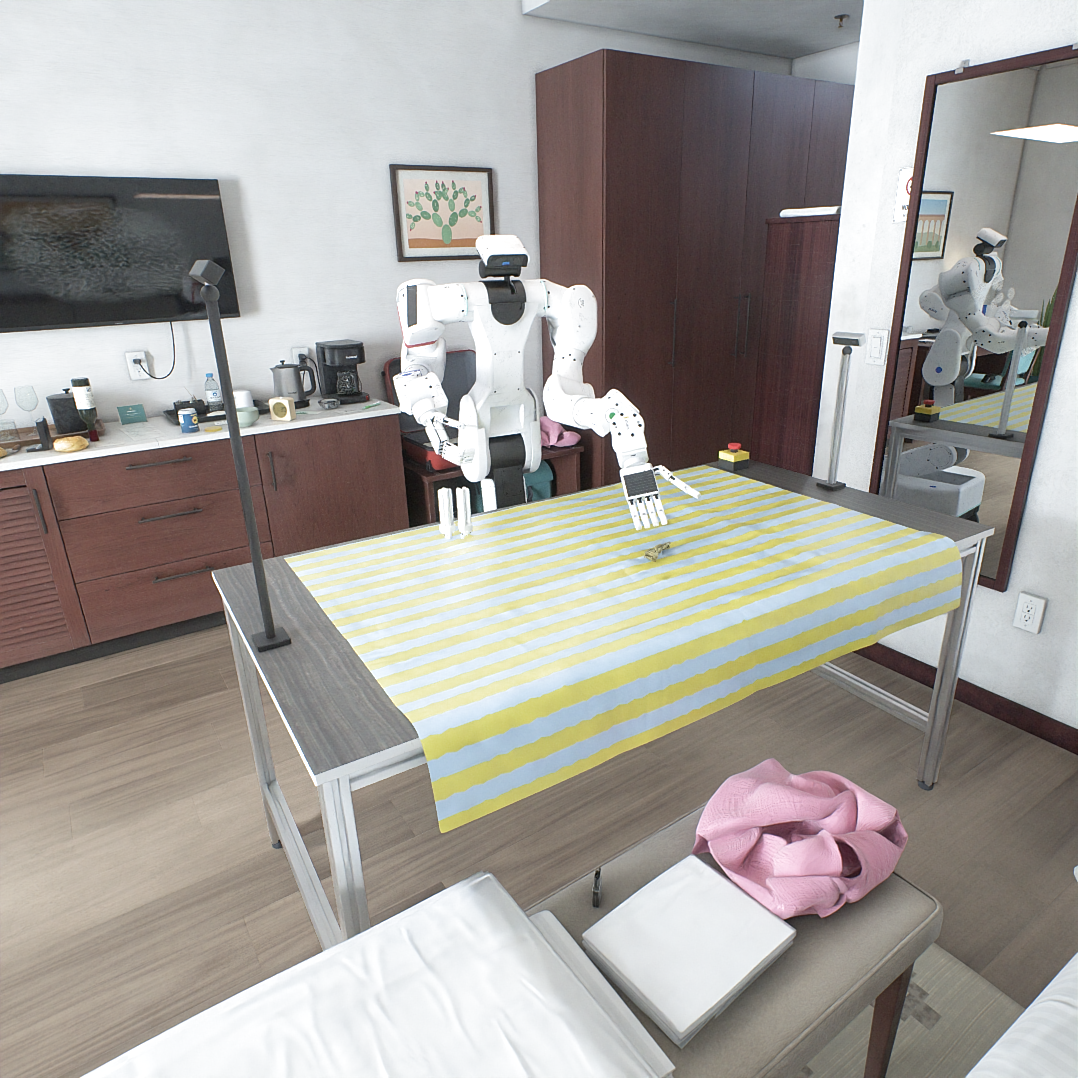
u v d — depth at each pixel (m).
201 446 2.918
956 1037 1.462
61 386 3.071
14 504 2.631
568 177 3.779
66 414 2.928
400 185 3.592
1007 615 2.352
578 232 3.808
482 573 1.671
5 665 2.756
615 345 3.877
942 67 2.161
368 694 1.222
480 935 1.077
